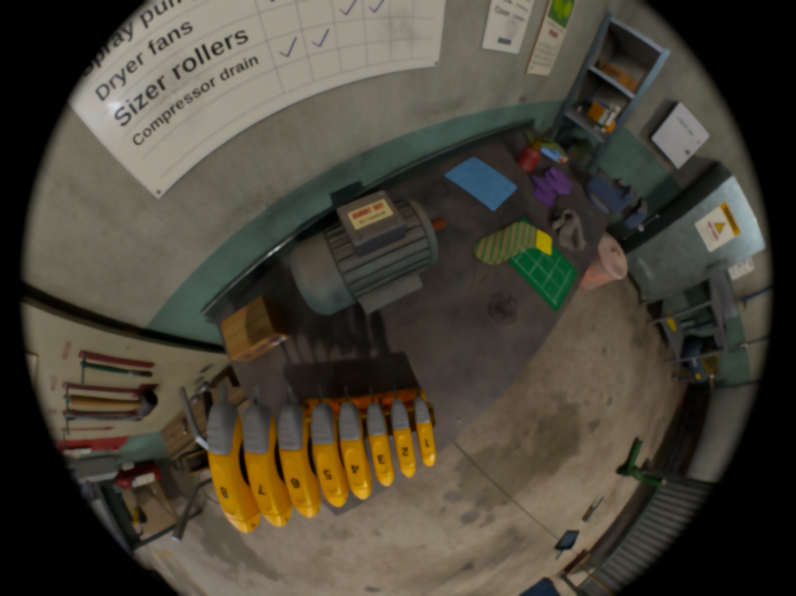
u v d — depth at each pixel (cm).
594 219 56.0
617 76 43.7
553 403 111.2
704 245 47.8
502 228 52.4
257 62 14.1
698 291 73.9
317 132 30.9
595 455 90.0
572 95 69.2
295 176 35.6
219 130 18.3
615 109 59.4
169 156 14.8
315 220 47.0
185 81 9.5
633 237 130.6
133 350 22.8
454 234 51.4
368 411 22.6
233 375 57.6
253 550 60.1
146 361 27.4
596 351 122.1
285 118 24.8
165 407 42.1
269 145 26.7
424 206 54.5
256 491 11.8
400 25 18.8
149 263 21.8
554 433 102.9
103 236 11.4
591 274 122.7
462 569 62.4
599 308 134.9
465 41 26.4
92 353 12.3
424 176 58.8
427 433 23.1
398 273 35.4
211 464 10.6
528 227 51.7
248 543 62.8
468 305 45.0
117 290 17.3
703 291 67.4
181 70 8.0
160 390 36.2
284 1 8.4
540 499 83.3
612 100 78.2
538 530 70.7
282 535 72.9
